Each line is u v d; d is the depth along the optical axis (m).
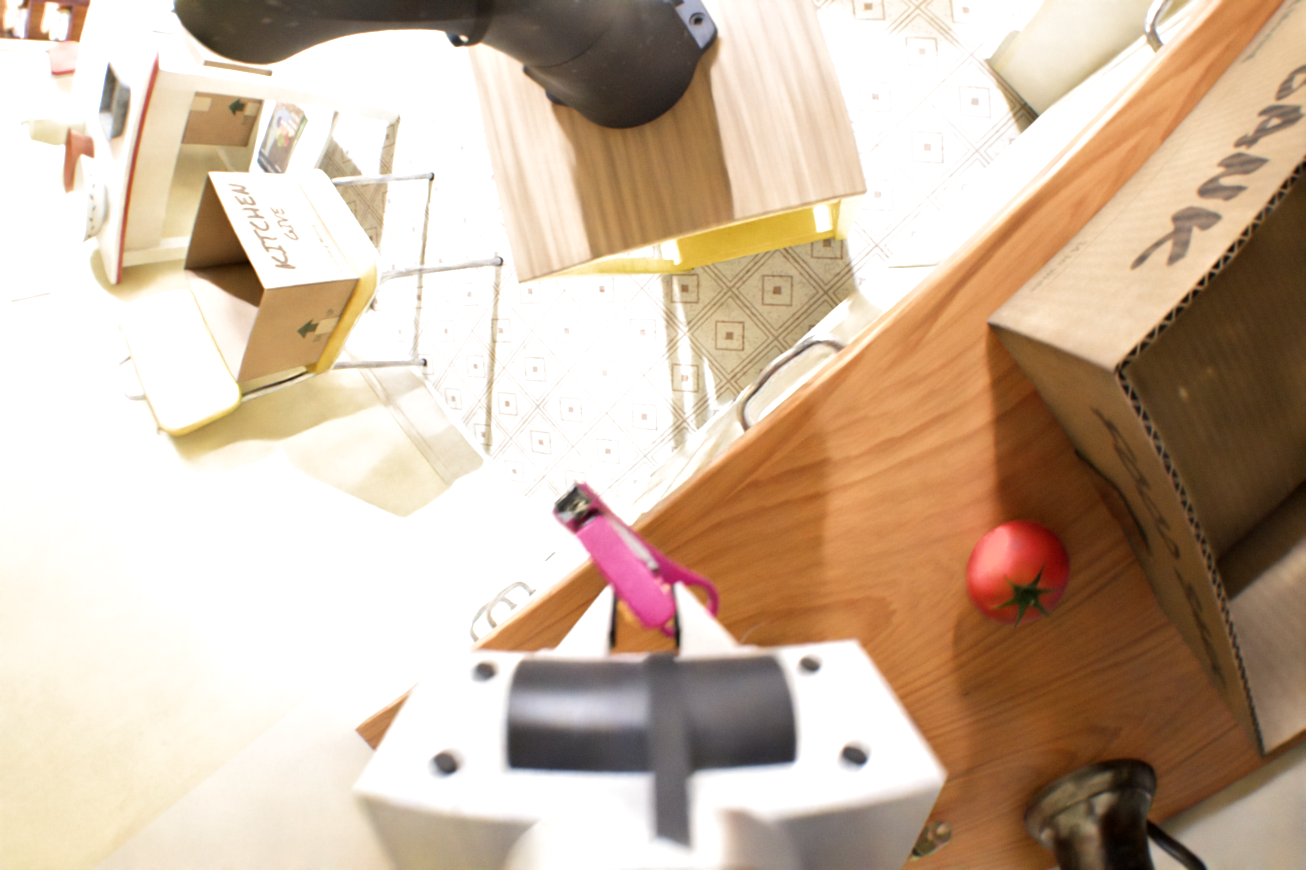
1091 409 0.134
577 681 0.091
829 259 0.984
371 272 0.931
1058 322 0.139
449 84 1.192
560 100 0.437
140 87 0.591
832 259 0.981
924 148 0.833
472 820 0.071
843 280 0.985
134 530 0.688
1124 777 0.211
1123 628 0.211
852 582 0.279
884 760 0.077
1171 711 0.201
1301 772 0.128
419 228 1.373
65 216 0.826
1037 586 0.193
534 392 1.376
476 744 0.087
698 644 0.144
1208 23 0.103
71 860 0.288
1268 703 0.095
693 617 0.161
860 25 0.794
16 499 0.511
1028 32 0.533
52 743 0.373
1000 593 0.202
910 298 0.226
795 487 0.277
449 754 0.082
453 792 0.074
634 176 0.451
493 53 0.462
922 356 0.229
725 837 0.061
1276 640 0.108
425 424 1.421
